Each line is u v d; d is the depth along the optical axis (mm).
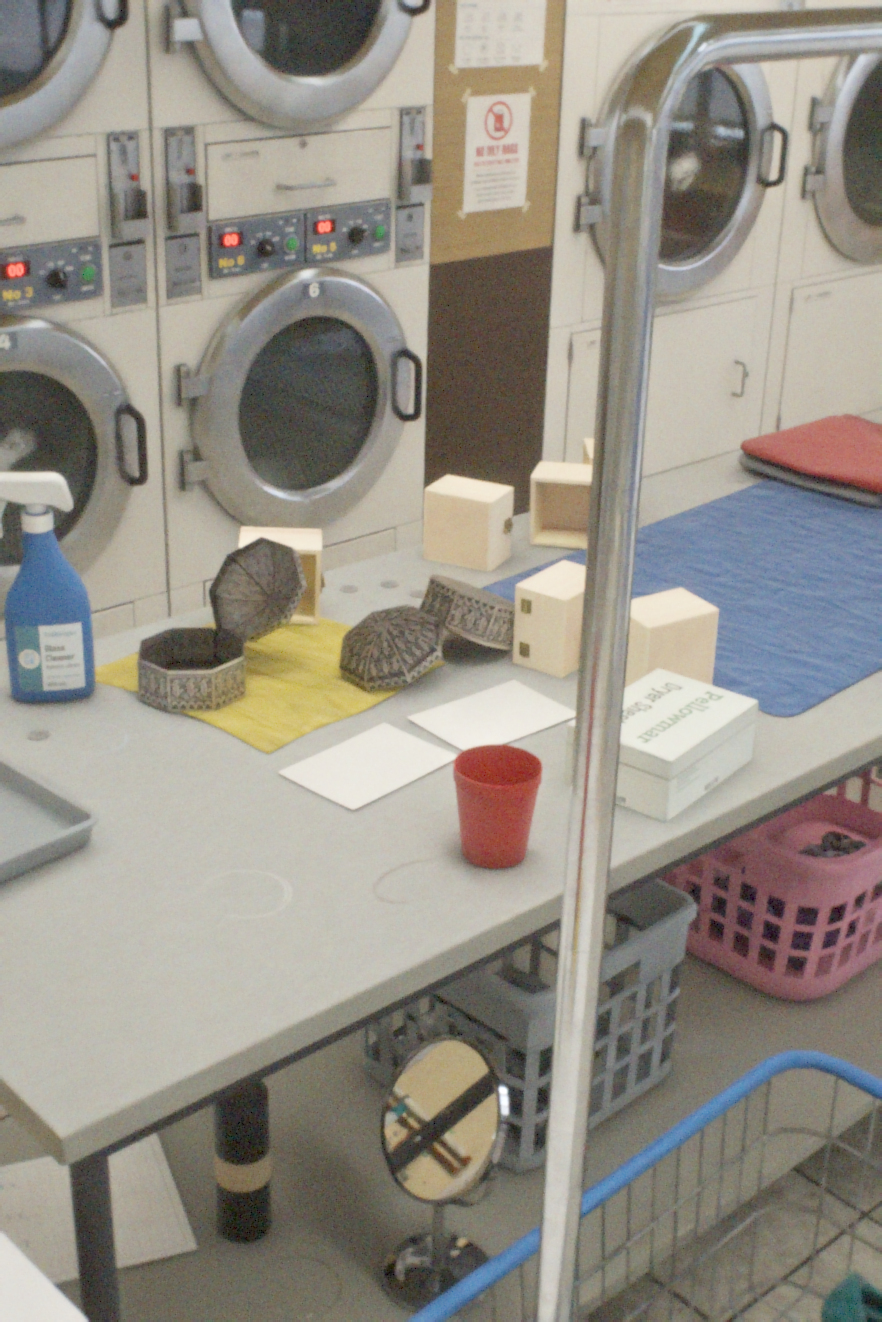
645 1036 2336
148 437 3856
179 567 4038
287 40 4226
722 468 2740
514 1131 2198
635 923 2290
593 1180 2127
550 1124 896
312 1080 2289
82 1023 1391
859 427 2849
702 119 5200
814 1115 2249
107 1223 1380
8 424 4314
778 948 2428
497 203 4337
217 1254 1995
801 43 731
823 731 1905
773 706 1952
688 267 4847
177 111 3625
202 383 3862
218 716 1895
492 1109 1825
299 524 4189
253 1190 1982
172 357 3827
